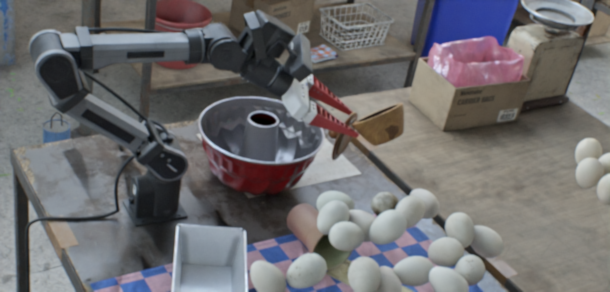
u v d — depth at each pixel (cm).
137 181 150.3
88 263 141.5
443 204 173.3
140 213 152.8
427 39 429.4
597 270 162.3
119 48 133.2
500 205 176.4
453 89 193.9
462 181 182.1
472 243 134.3
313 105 146.8
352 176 176.9
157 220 153.3
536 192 183.0
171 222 154.3
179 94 376.3
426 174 182.2
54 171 162.0
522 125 208.7
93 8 306.4
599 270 162.4
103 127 139.9
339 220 129.9
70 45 130.1
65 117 345.4
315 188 171.0
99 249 144.9
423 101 204.9
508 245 164.7
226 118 173.7
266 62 145.0
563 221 174.9
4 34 365.1
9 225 282.8
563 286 156.4
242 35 145.0
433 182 179.9
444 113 198.0
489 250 132.8
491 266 158.9
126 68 389.2
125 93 369.6
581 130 211.4
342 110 157.4
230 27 388.4
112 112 140.7
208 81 342.2
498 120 206.4
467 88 195.1
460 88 194.0
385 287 120.2
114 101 362.3
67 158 166.4
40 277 264.1
